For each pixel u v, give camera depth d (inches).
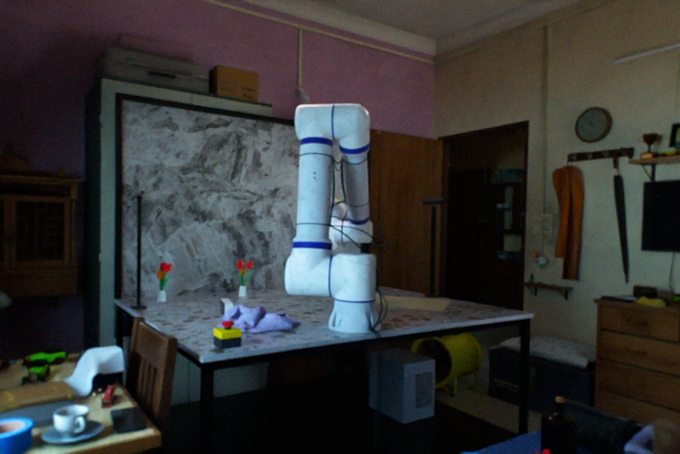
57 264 107.16
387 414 102.54
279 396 112.71
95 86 108.34
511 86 158.49
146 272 104.01
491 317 87.50
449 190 300.18
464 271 290.68
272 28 148.12
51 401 54.95
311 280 73.55
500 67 161.92
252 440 89.84
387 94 173.38
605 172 134.52
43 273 105.43
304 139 76.66
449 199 300.14
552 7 146.71
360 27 164.89
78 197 120.89
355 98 165.82
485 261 278.30
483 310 94.76
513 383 136.42
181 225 107.68
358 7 153.96
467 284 288.90
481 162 280.72
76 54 119.75
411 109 179.81
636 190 128.21
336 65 161.17
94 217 109.66
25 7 114.02
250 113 114.51
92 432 48.42
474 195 284.86
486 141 278.04
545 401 128.97
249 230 116.47
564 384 124.89
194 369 114.80
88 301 116.03
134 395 67.44
